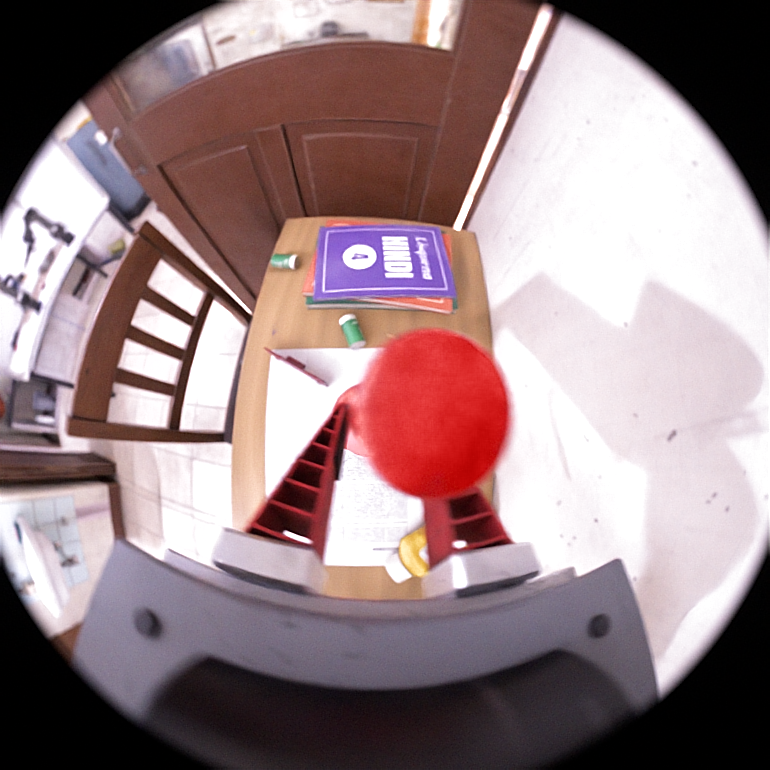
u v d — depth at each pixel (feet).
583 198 0.428
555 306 0.684
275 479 0.990
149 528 2.773
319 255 1.100
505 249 1.002
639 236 0.281
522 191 0.751
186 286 3.796
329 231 1.139
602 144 0.249
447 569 0.169
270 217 1.631
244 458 0.999
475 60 0.332
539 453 0.748
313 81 0.516
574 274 0.564
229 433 1.939
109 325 0.740
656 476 0.270
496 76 0.394
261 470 0.995
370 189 1.385
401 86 0.570
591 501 0.457
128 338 0.907
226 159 0.951
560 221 0.572
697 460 0.171
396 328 1.165
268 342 1.115
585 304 0.535
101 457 2.807
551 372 0.721
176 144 0.646
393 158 1.101
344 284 1.071
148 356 3.453
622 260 0.360
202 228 1.610
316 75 0.479
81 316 3.266
